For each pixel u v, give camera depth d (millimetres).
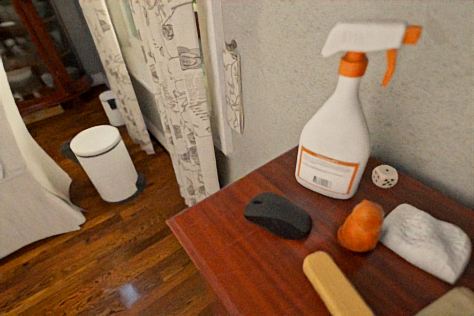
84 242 1481
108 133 1515
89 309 1211
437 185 500
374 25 285
